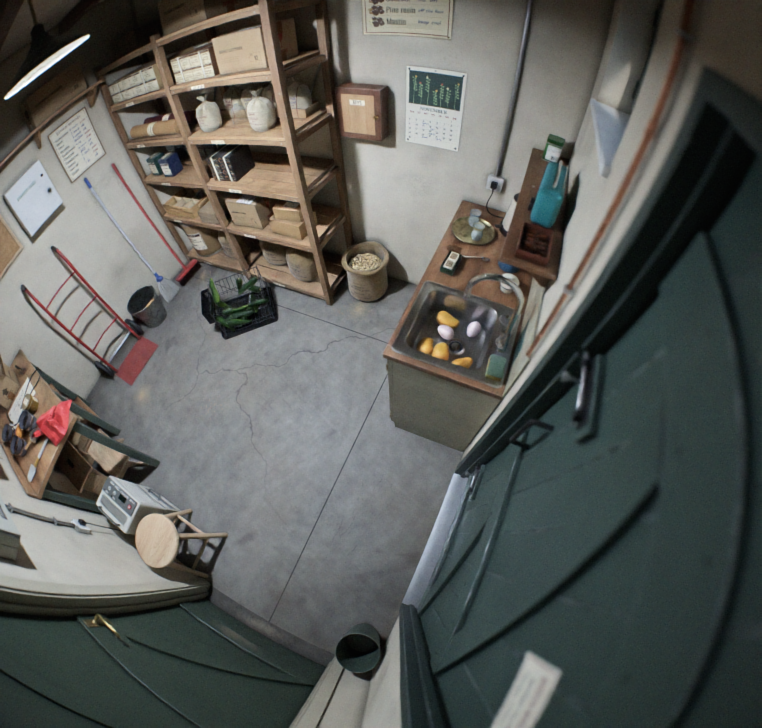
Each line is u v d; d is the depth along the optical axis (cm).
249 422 212.0
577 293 68.2
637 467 34.3
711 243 30.4
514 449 103.0
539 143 136.7
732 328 23.9
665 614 18.1
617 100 86.1
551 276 96.4
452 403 147.8
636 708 12.8
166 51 132.4
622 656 19.6
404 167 179.8
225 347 239.9
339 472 197.6
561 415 76.4
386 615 157.6
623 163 52.8
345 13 105.9
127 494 140.5
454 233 167.3
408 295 262.2
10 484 84.6
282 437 207.6
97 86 116.4
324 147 184.8
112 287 215.4
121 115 151.8
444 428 179.2
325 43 119.9
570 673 26.7
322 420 213.5
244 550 172.7
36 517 84.3
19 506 78.8
